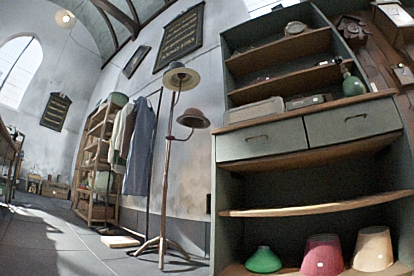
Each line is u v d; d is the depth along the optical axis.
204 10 2.253
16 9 2.171
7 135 0.721
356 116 0.432
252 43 1.386
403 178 0.329
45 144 3.558
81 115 4.742
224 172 0.840
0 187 0.880
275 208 0.710
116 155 1.485
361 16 0.728
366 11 0.694
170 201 1.422
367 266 0.320
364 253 0.364
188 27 2.271
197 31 2.058
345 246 0.565
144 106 1.572
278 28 1.191
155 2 3.695
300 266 0.547
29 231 0.730
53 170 3.659
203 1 2.278
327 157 0.622
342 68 0.621
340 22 0.769
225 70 1.172
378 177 0.559
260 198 0.963
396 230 0.325
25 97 3.048
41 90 3.518
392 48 0.556
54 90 3.918
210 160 1.312
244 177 1.072
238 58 1.149
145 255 1.009
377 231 0.420
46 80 3.659
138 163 1.456
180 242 1.225
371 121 0.412
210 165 1.298
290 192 0.867
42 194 2.891
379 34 0.625
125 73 3.163
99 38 5.154
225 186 0.823
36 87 3.363
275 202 0.900
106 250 0.947
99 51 5.497
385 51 0.596
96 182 1.754
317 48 0.930
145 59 2.870
